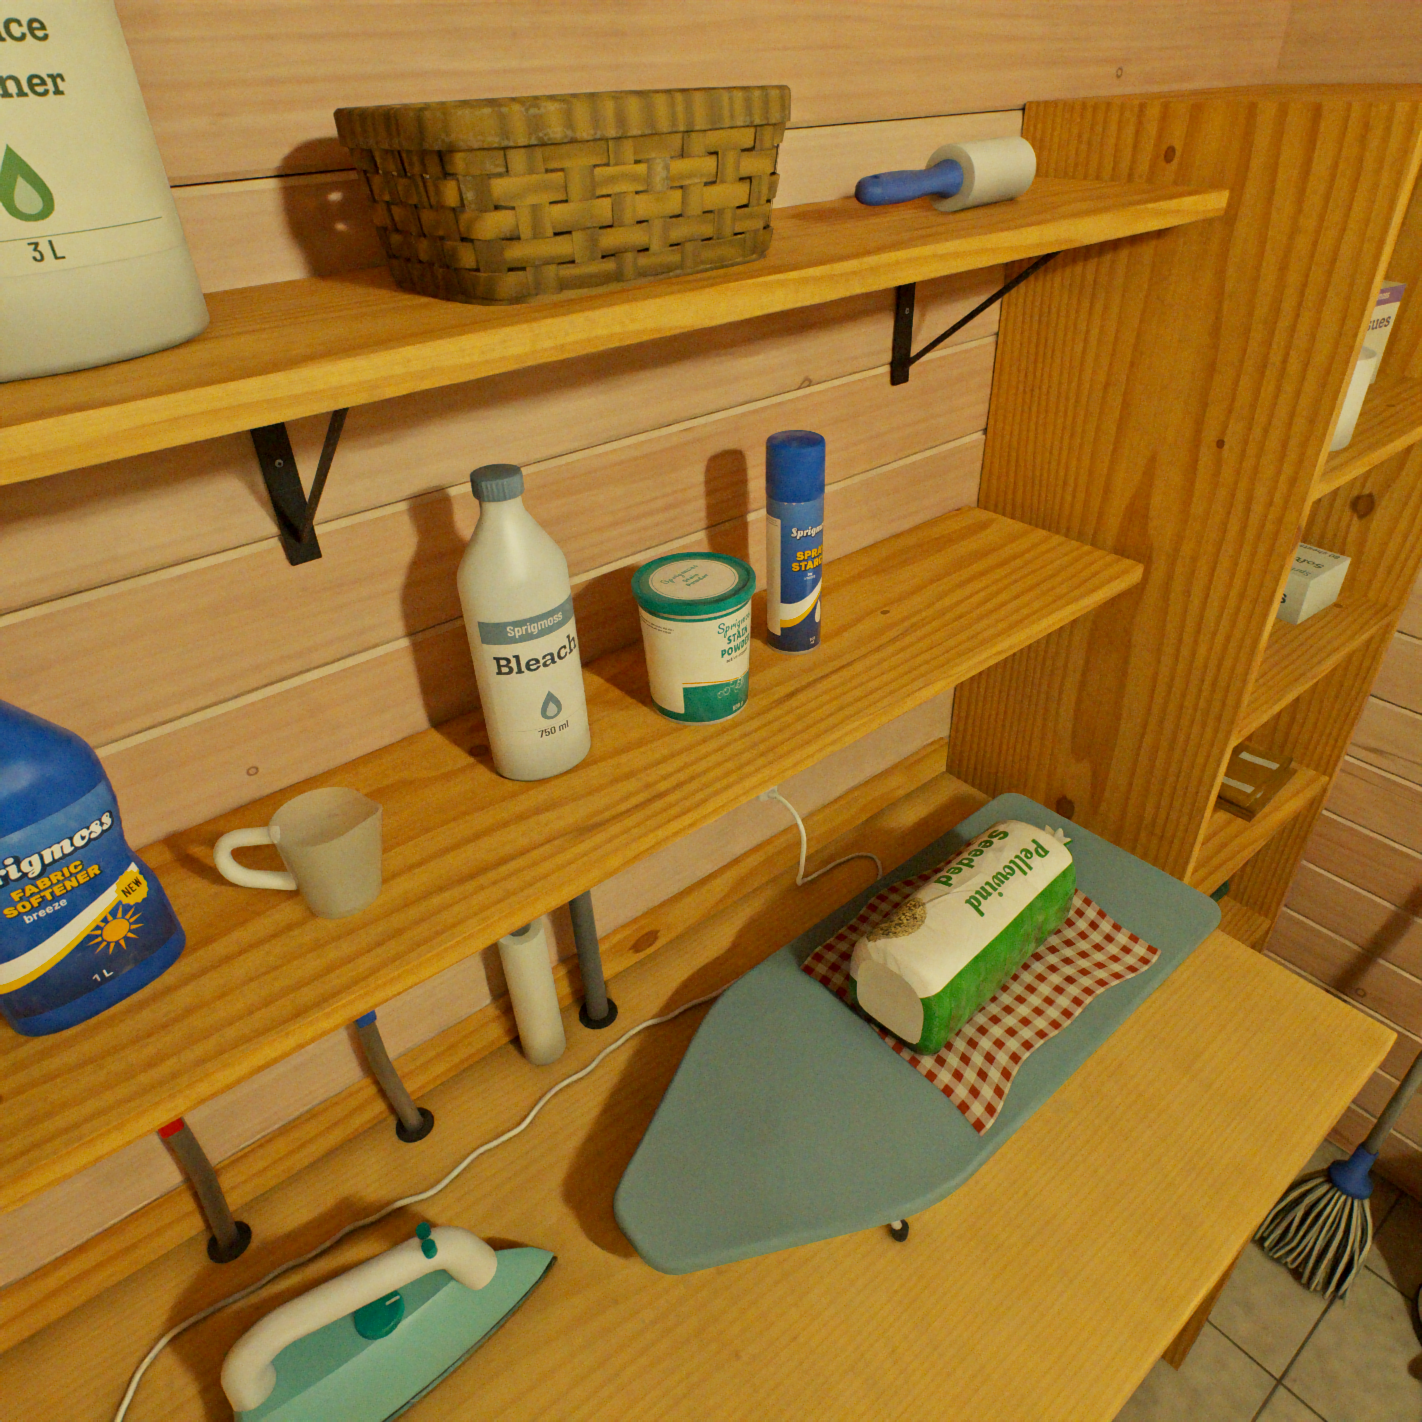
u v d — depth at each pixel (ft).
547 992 3.425
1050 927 3.519
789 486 2.865
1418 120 2.589
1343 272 2.861
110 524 2.159
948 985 3.065
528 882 2.338
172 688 2.398
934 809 4.745
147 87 1.879
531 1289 2.910
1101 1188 3.125
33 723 1.800
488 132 1.611
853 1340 2.779
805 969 3.575
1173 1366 5.275
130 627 2.276
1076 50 3.483
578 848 2.434
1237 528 3.405
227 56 1.939
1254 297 3.079
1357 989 5.770
